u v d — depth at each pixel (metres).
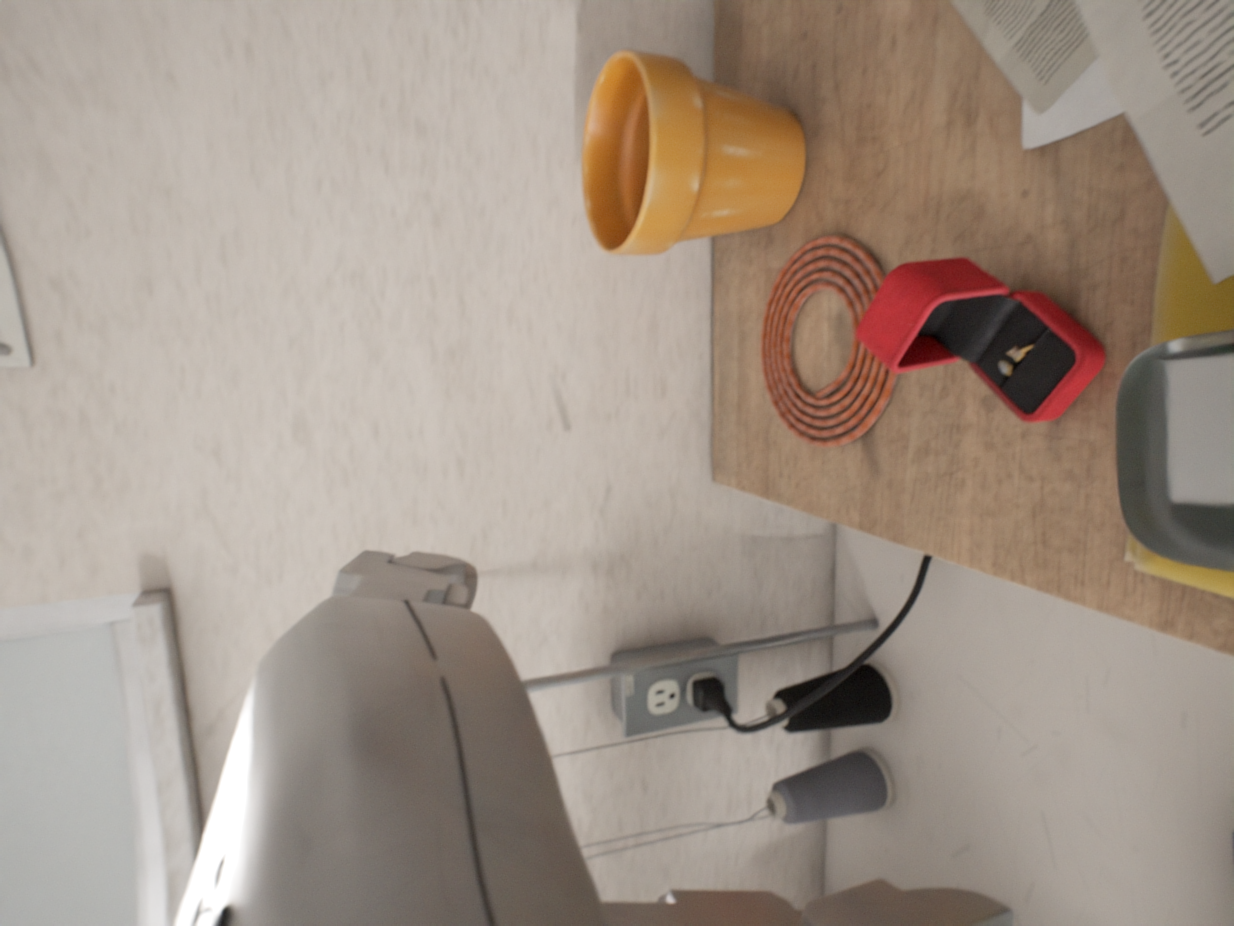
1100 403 0.356
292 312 0.579
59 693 0.691
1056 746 0.560
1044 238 0.376
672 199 0.499
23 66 0.504
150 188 0.532
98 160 0.520
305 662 0.106
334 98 0.565
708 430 0.726
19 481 0.533
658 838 0.782
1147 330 0.332
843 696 0.704
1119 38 0.334
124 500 0.558
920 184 0.449
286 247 0.570
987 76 0.398
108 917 0.740
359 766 0.086
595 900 0.085
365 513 0.622
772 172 0.533
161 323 0.548
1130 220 0.335
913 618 0.692
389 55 0.574
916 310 0.358
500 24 0.599
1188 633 0.327
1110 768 0.522
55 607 0.671
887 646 0.728
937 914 0.124
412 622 0.121
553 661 0.706
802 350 0.572
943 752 0.670
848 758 0.751
